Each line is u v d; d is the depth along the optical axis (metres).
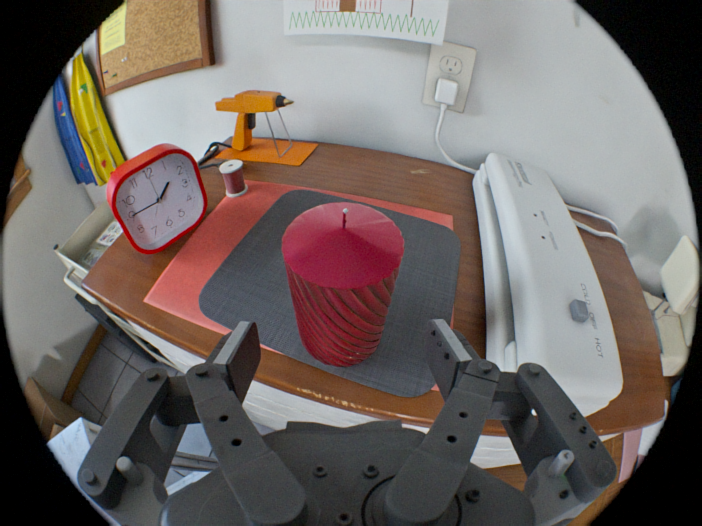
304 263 0.139
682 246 0.212
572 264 0.201
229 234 0.304
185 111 0.493
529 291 0.183
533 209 0.252
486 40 0.281
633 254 0.429
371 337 0.186
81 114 0.496
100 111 0.476
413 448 0.057
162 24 0.313
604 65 0.210
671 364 0.261
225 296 0.247
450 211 0.351
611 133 0.291
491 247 0.265
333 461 0.054
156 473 0.054
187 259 0.277
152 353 0.885
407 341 0.227
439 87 0.343
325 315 0.154
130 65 0.387
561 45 0.231
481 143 0.413
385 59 0.352
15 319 0.476
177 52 0.370
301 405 0.303
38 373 0.593
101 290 0.240
